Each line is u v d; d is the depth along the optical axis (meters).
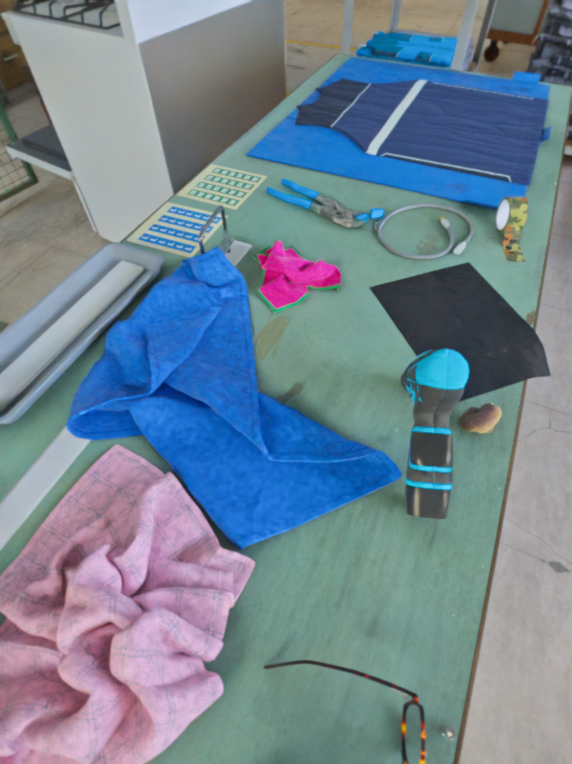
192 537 0.522
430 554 0.510
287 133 1.170
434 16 4.434
